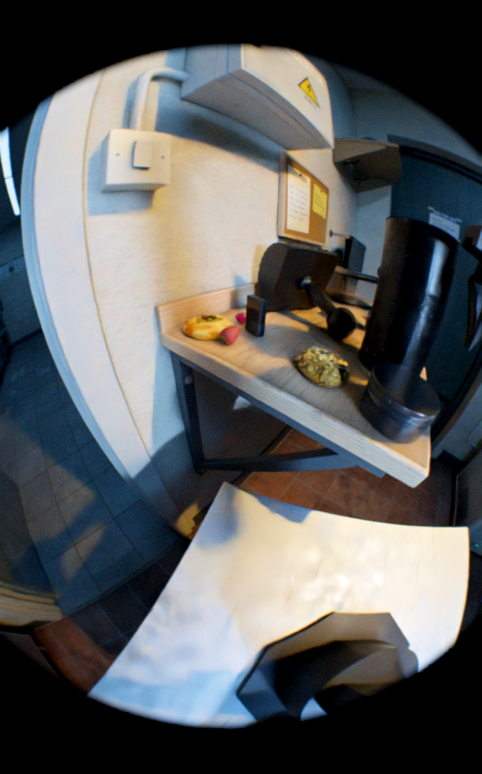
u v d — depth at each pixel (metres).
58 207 0.116
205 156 0.204
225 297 0.385
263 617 0.131
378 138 0.353
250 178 0.287
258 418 0.827
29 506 0.737
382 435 0.158
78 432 1.265
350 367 0.248
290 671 0.060
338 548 0.192
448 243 0.093
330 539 0.204
